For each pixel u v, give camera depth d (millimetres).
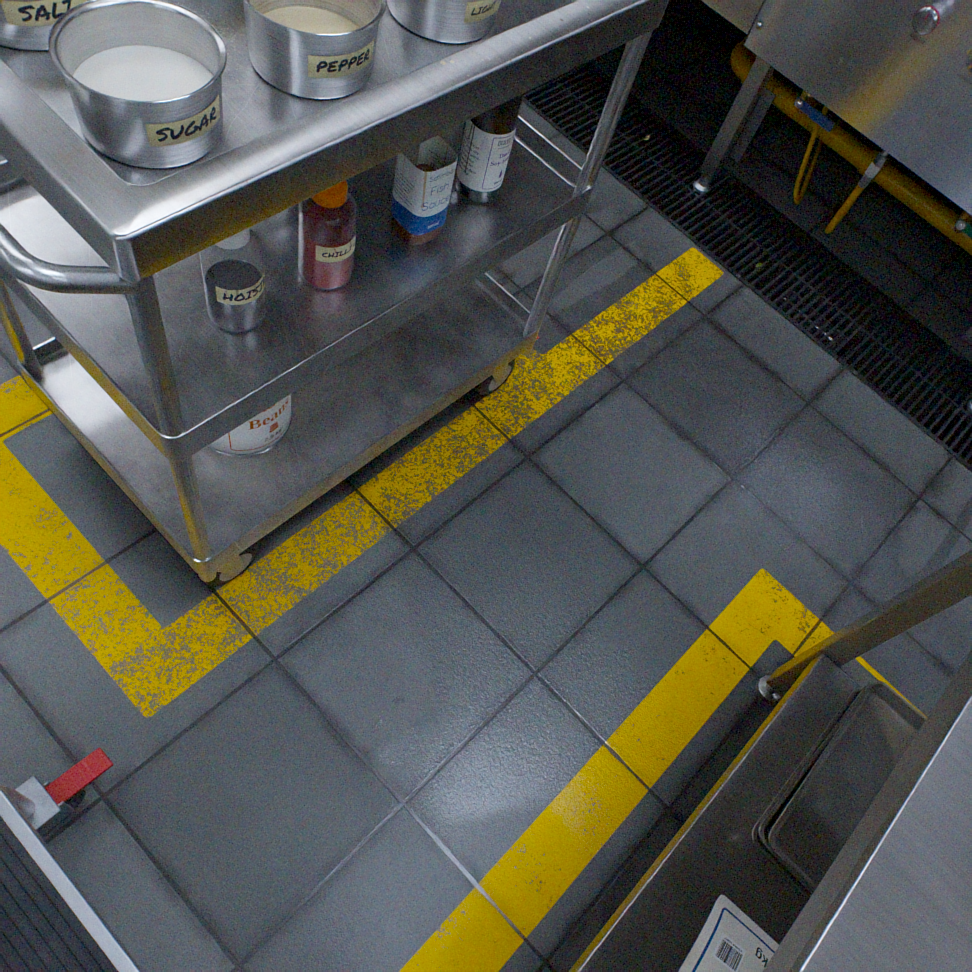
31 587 1278
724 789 1124
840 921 496
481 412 1609
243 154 693
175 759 1205
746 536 1599
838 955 487
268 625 1326
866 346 2092
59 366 1276
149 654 1267
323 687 1298
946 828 538
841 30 1566
